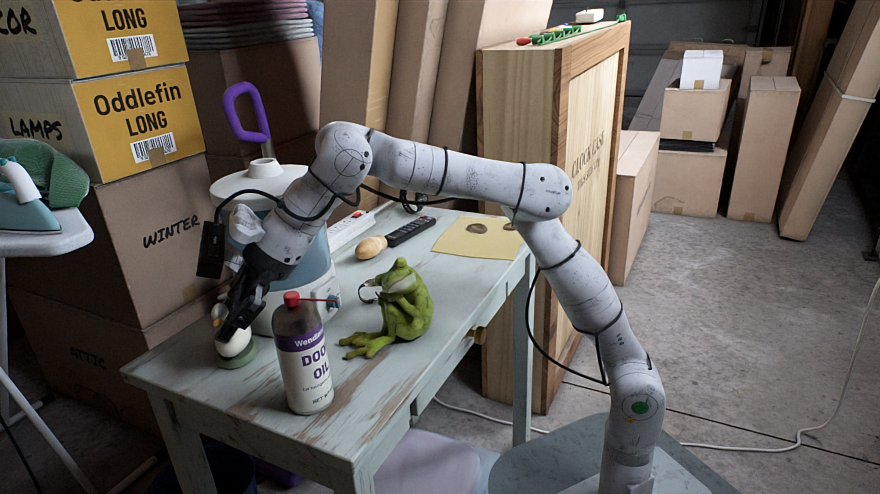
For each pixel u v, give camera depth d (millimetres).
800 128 3556
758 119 2849
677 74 4026
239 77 1826
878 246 2589
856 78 2428
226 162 1923
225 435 859
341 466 686
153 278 1553
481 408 1825
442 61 1455
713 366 1950
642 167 2425
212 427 868
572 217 1753
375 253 1177
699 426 1695
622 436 988
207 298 1724
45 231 1073
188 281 1662
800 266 2569
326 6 1324
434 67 1450
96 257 1502
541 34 1562
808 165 2712
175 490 1346
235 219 730
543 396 1748
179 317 1641
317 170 708
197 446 968
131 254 1482
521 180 803
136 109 1420
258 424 742
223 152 1924
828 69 3033
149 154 1472
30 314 1862
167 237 1573
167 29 1453
